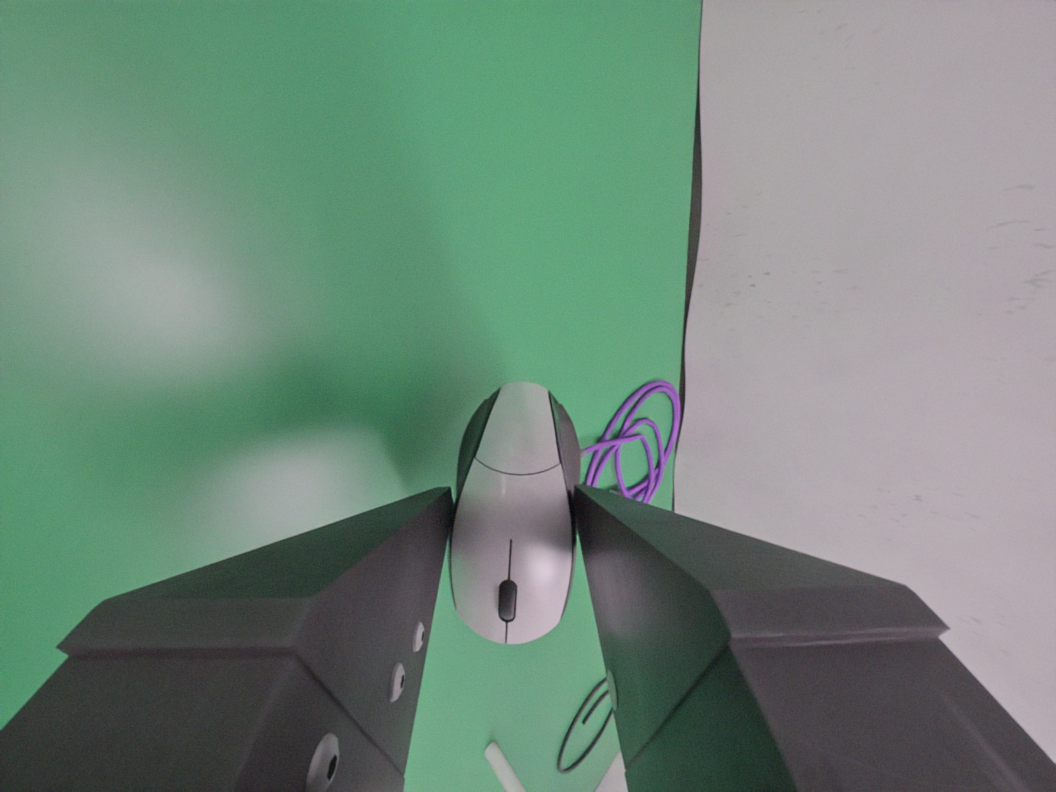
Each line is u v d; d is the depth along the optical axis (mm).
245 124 100
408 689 74
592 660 393
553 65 161
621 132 203
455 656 227
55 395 89
